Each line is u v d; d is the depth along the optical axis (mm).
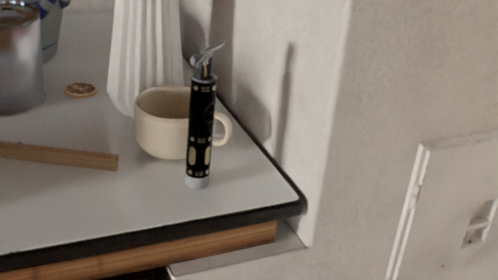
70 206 645
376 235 756
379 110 658
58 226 616
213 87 637
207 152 672
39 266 604
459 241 808
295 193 703
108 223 628
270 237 712
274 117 749
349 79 621
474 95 707
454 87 687
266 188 706
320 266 742
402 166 715
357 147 671
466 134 734
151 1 743
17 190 660
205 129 656
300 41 668
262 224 697
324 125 646
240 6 798
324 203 692
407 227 754
